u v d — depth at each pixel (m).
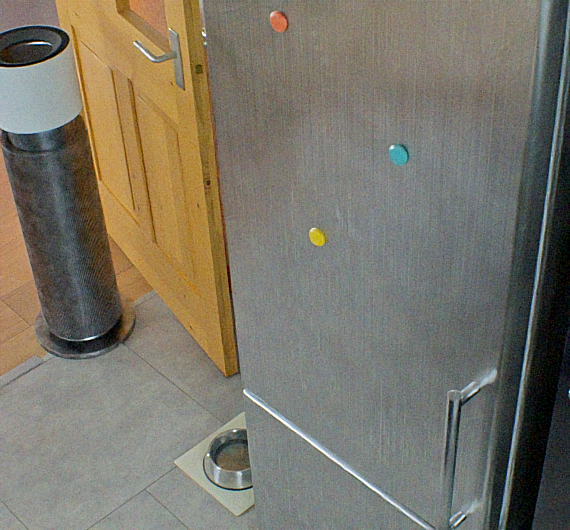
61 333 3.133
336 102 1.426
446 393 1.558
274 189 1.642
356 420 1.792
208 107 2.492
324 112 1.456
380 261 1.525
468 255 1.374
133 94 2.855
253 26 1.482
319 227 1.600
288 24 1.422
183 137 2.610
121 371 3.089
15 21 4.971
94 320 3.106
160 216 3.030
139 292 3.364
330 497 2.005
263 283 1.806
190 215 2.813
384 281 1.541
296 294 1.742
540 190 1.266
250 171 1.668
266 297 1.821
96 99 3.159
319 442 1.934
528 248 1.313
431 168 1.347
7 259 3.531
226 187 1.746
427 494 1.735
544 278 1.388
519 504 1.727
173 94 2.561
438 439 1.632
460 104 1.253
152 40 2.564
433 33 1.230
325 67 1.408
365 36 1.320
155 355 3.135
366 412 1.755
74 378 3.075
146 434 2.892
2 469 2.814
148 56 2.426
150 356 3.133
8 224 3.687
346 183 1.497
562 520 1.559
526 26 1.121
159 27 2.947
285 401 1.953
